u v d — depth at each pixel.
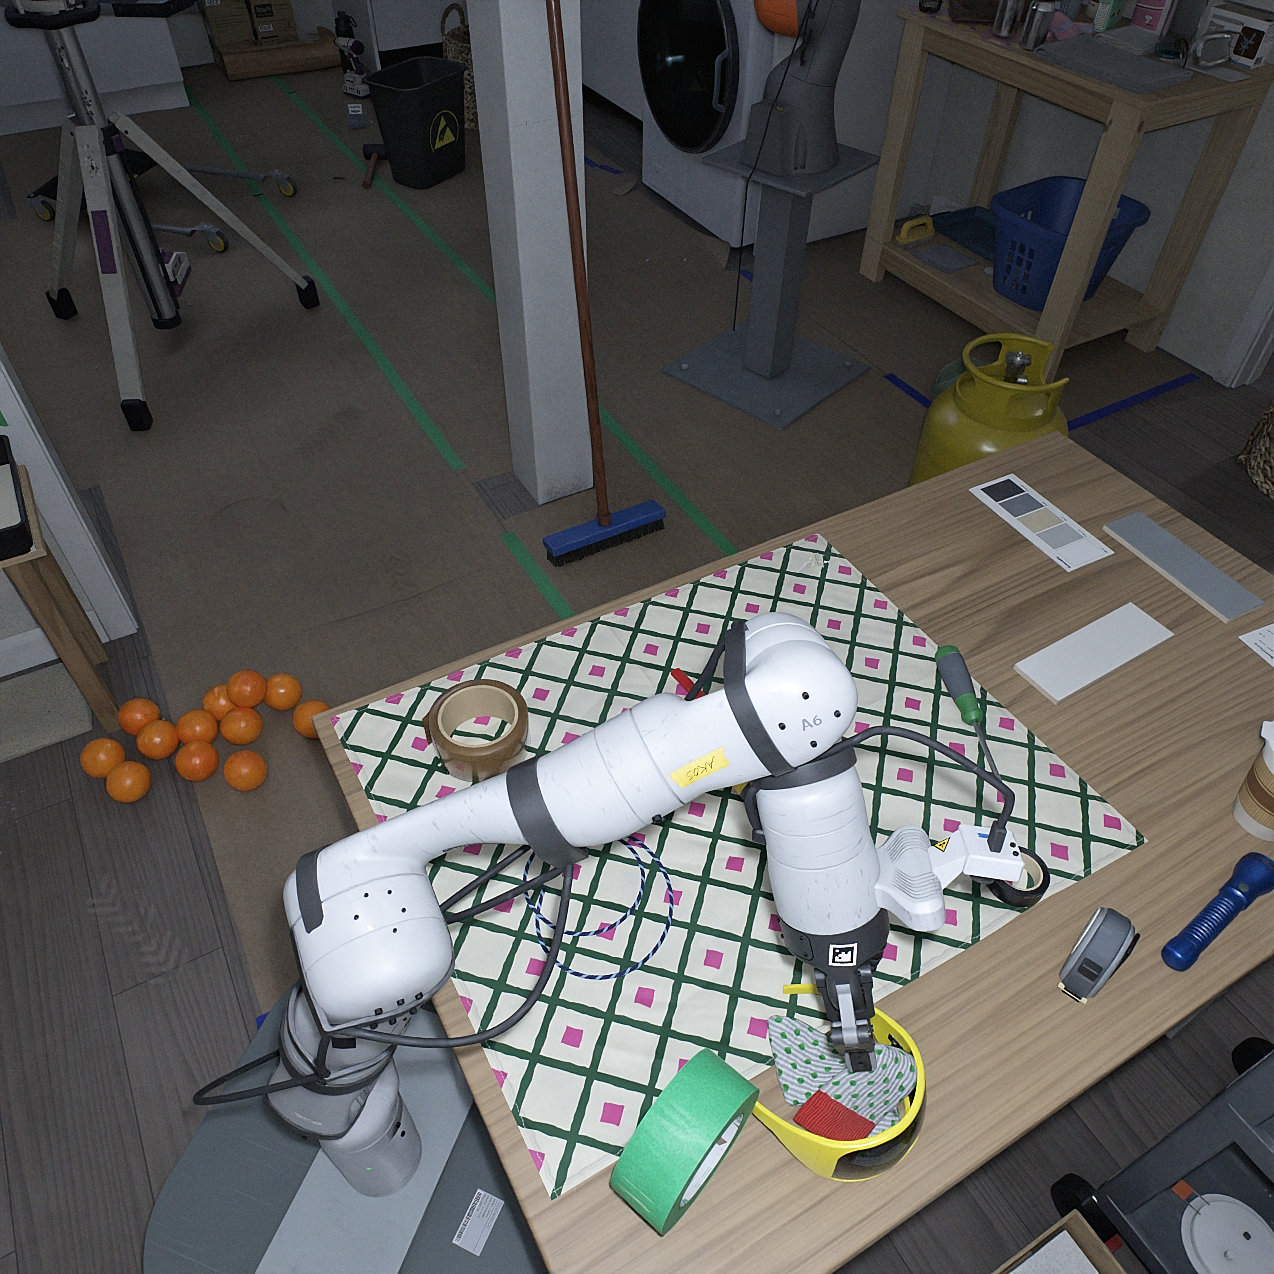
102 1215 1.393
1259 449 2.591
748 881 0.932
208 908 1.725
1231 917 0.889
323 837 1.825
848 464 2.646
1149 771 1.026
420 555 2.375
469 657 1.130
